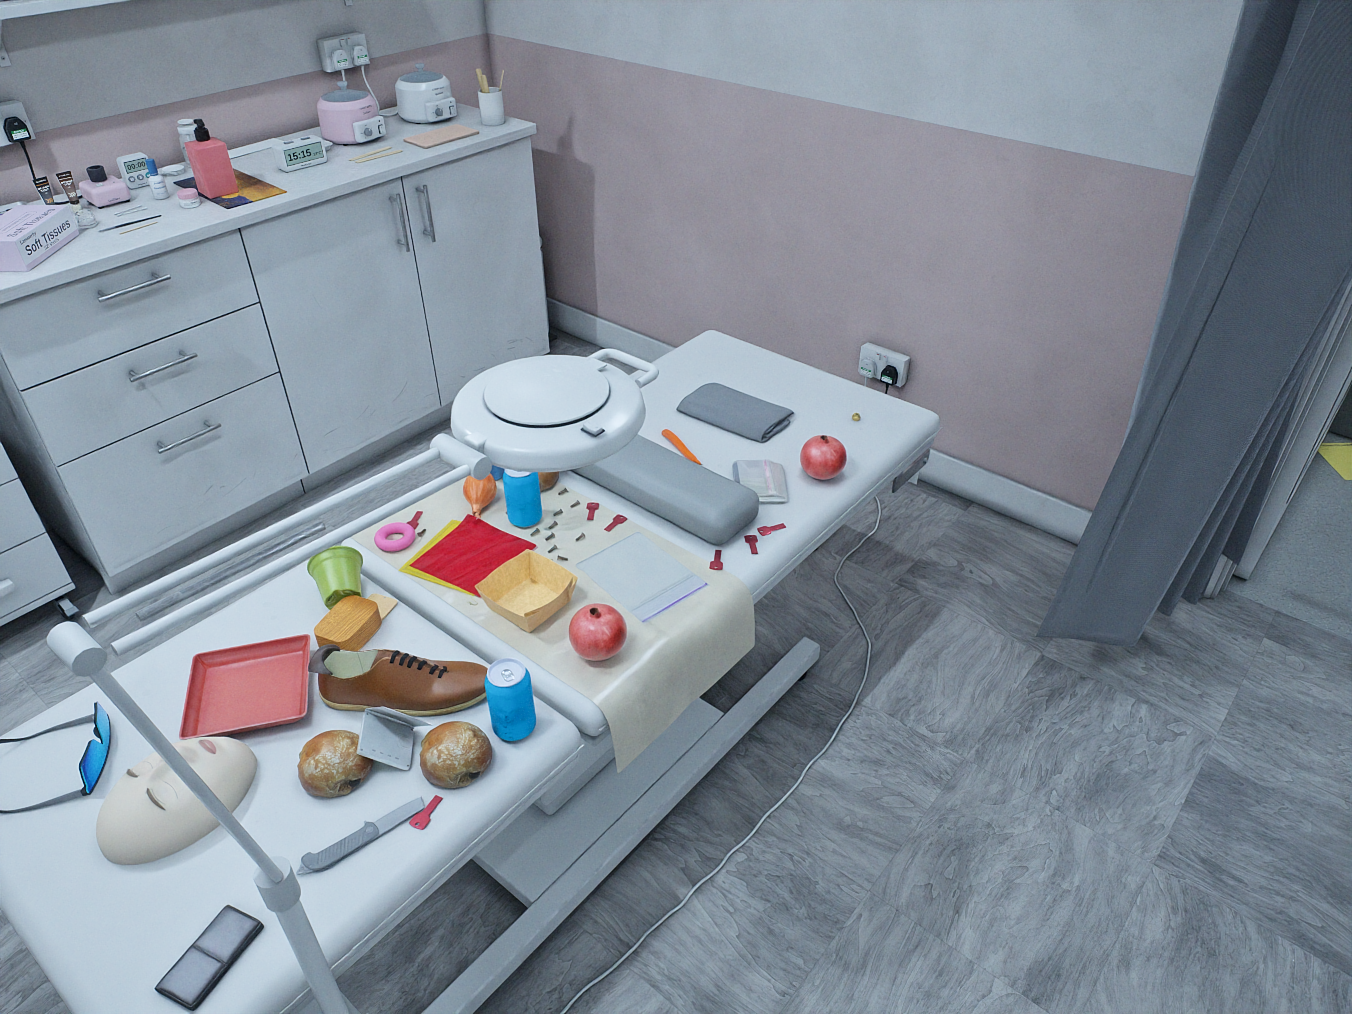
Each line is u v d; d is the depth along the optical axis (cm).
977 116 238.2
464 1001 167.0
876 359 287.2
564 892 183.2
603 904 188.9
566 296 372.9
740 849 198.4
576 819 196.2
